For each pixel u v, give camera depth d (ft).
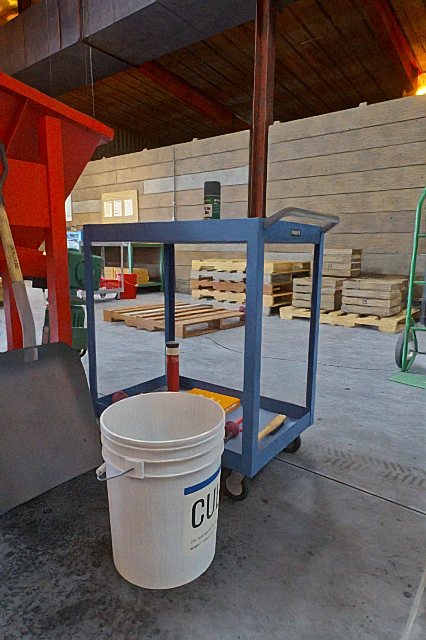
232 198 19.819
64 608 2.878
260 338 3.644
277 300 16.974
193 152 20.927
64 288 5.149
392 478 4.547
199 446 2.904
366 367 8.827
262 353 9.900
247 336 3.615
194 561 3.098
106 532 3.632
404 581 3.148
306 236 4.235
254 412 3.706
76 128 5.203
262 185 18.699
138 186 23.757
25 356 4.167
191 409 3.703
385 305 12.840
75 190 27.566
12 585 3.069
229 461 3.941
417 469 4.743
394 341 11.395
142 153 23.197
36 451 4.259
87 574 3.171
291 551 3.431
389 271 15.775
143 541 2.966
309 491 4.277
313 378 4.828
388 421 6.054
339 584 3.106
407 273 15.389
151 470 2.829
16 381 4.257
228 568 3.241
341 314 15.077
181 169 21.574
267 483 4.410
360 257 15.773
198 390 5.799
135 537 2.981
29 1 28.811
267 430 4.500
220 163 19.989
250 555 3.380
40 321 13.804
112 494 3.063
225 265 16.232
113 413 3.425
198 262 17.082
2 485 3.938
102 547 3.453
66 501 4.067
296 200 17.771
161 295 21.832
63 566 3.249
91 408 4.670
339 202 16.625
